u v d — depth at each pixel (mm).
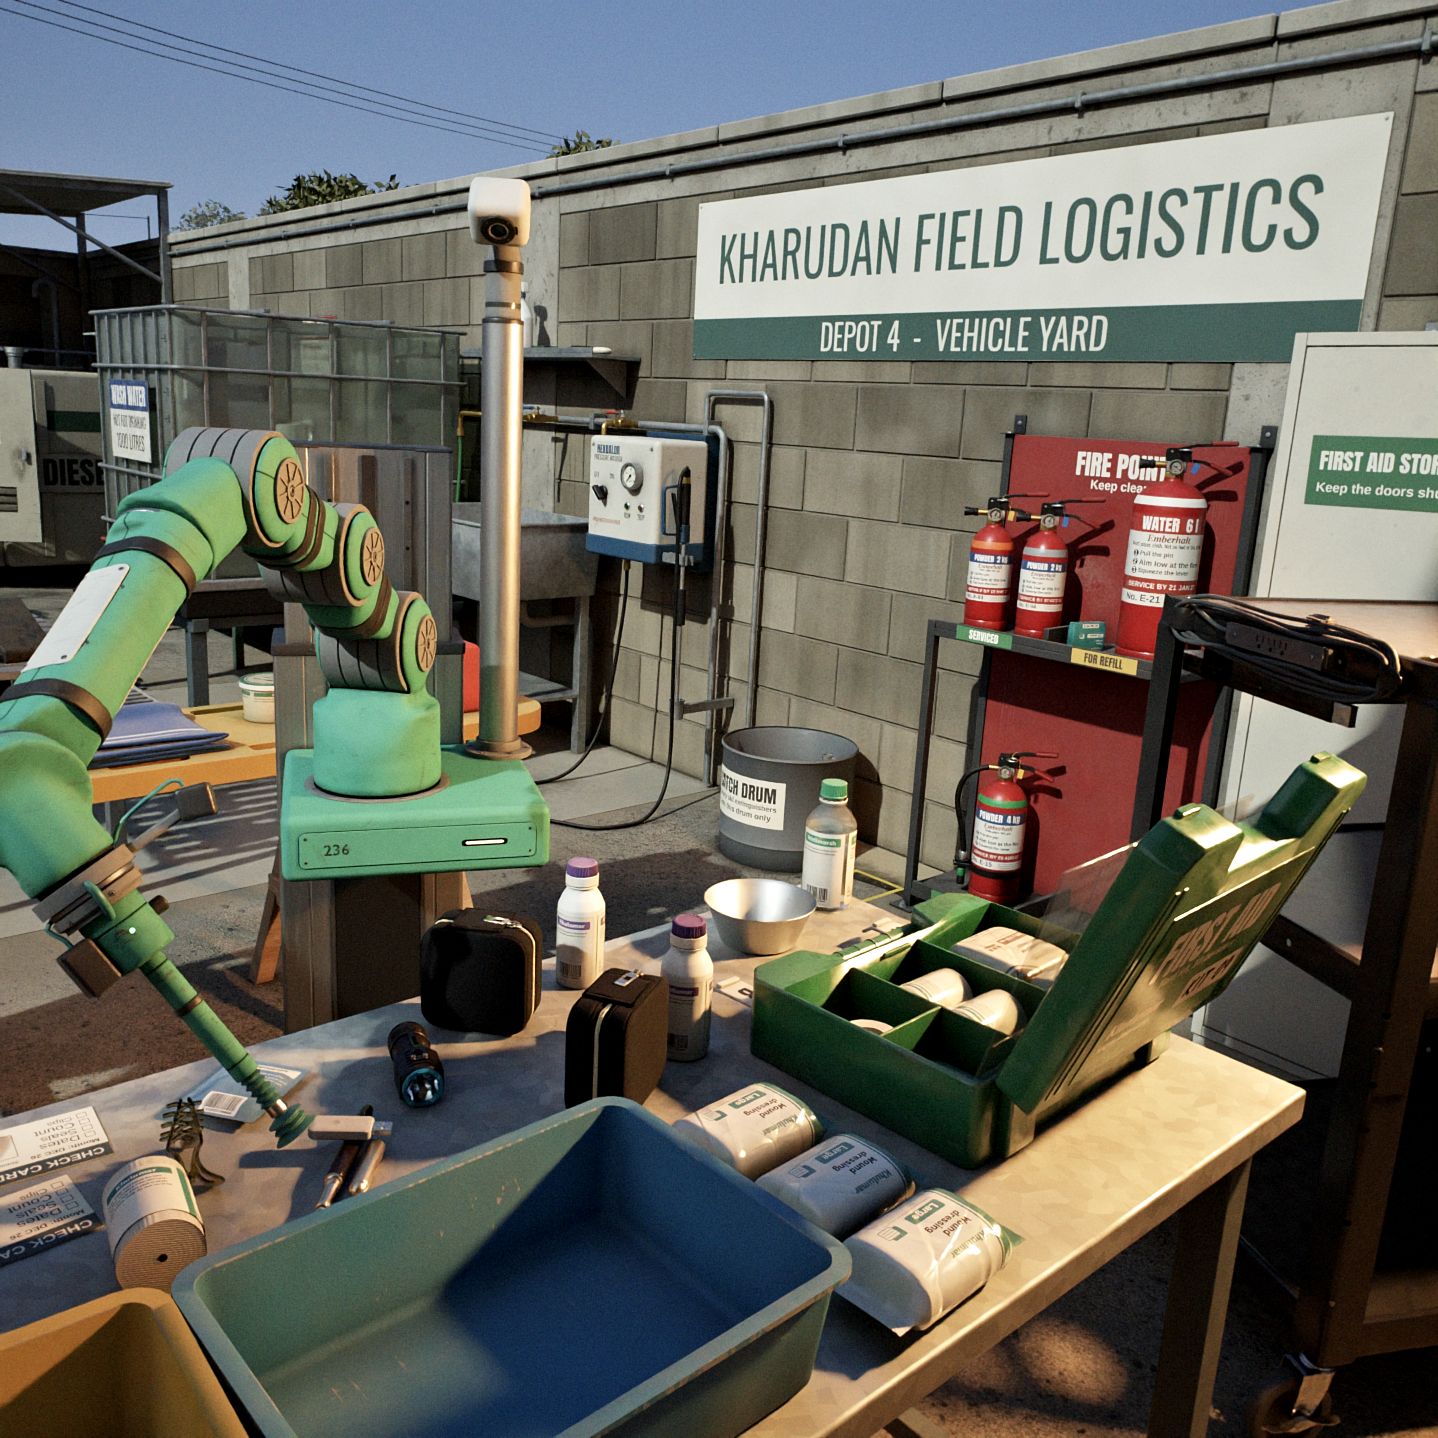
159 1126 962
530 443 5083
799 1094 1055
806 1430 706
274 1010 2681
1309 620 1612
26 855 808
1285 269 2768
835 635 3929
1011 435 3302
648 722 4702
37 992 2706
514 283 1549
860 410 3746
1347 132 2641
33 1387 633
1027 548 3081
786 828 3613
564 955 1217
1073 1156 985
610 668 4848
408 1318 770
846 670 3909
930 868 3732
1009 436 3307
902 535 3681
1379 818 2366
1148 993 926
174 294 7895
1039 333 3252
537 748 4819
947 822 3673
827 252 3767
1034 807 3386
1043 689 3322
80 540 7964
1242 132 2805
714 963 1297
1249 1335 1859
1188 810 838
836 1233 833
